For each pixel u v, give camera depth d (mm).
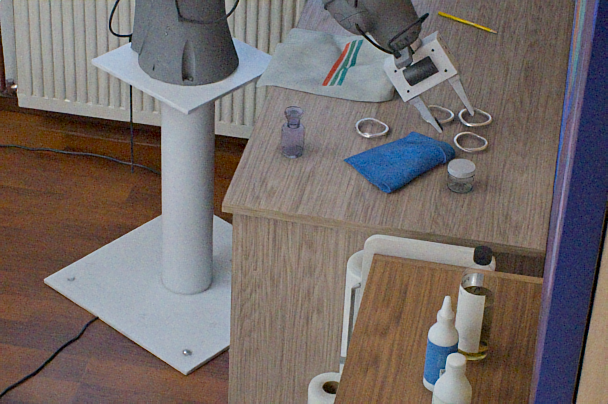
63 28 4677
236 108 4703
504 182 3402
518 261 3250
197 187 4091
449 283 3037
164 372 4029
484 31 3950
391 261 3087
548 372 1494
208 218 4172
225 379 4017
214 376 4025
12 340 4106
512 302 2997
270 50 4586
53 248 4436
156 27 3848
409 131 3554
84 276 4317
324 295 3389
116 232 4510
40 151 4834
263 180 3370
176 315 4197
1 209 4578
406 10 3366
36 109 4991
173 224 4156
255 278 3399
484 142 3521
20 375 3997
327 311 3410
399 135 3539
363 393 2770
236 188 3341
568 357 1481
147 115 4773
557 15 4036
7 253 4408
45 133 4917
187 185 4080
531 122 3607
